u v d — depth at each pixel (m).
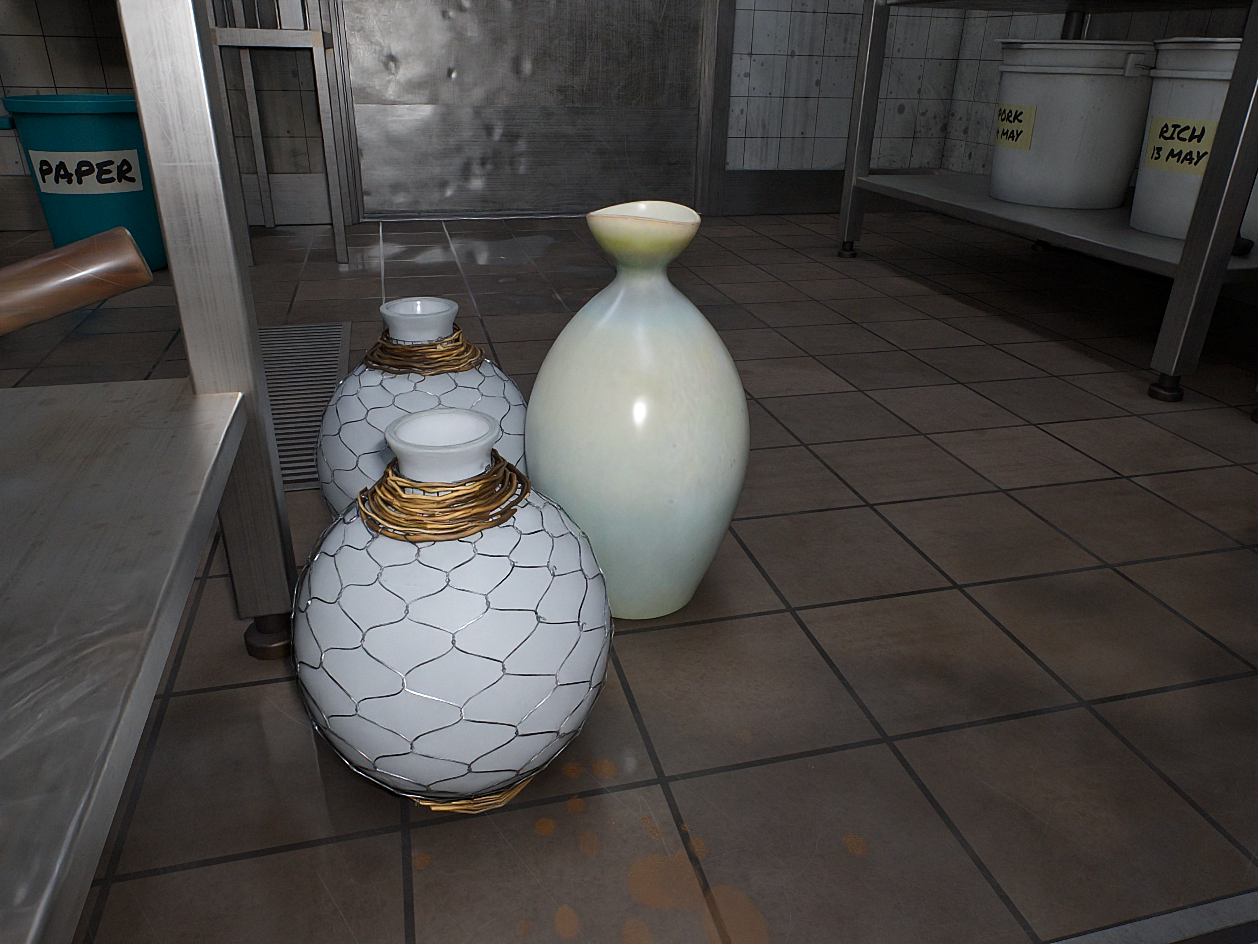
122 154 1.560
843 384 1.185
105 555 0.369
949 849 0.490
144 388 0.548
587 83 2.246
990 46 2.272
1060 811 0.517
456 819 0.501
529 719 0.456
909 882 0.470
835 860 0.481
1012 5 1.623
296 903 0.450
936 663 0.641
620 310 0.597
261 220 2.124
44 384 1.117
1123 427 1.067
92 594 0.343
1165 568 0.770
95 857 0.250
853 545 0.794
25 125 1.507
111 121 1.529
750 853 0.484
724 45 2.225
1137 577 0.755
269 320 1.399
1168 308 1.130
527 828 0.496
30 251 1.813
